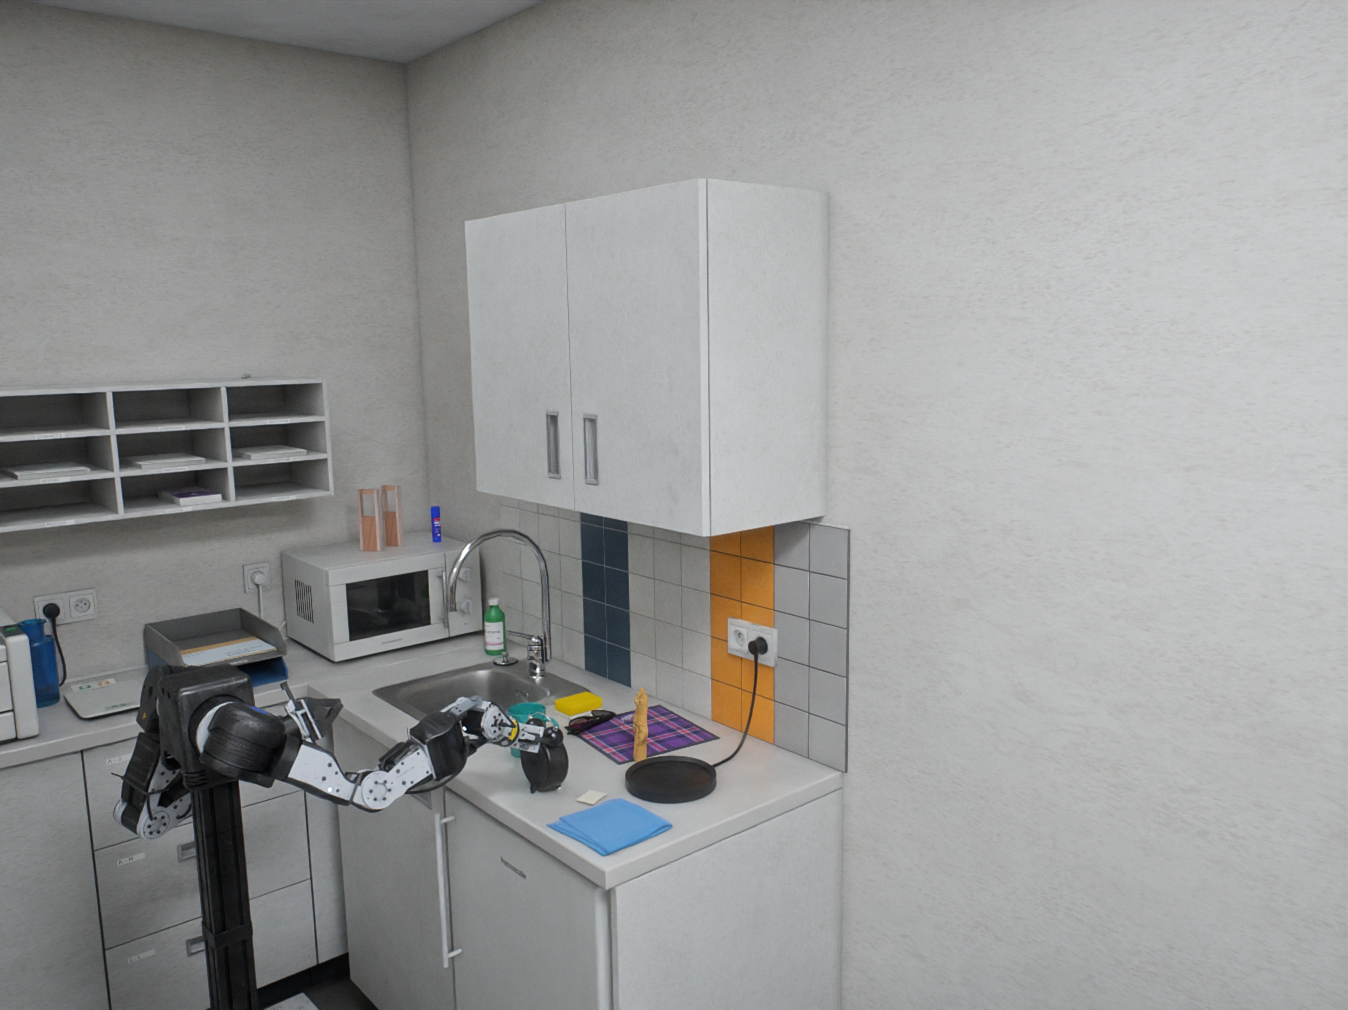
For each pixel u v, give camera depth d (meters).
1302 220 1.380
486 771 2.149
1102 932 1.723
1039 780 1.781
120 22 2.674
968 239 1.765
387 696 2.604
